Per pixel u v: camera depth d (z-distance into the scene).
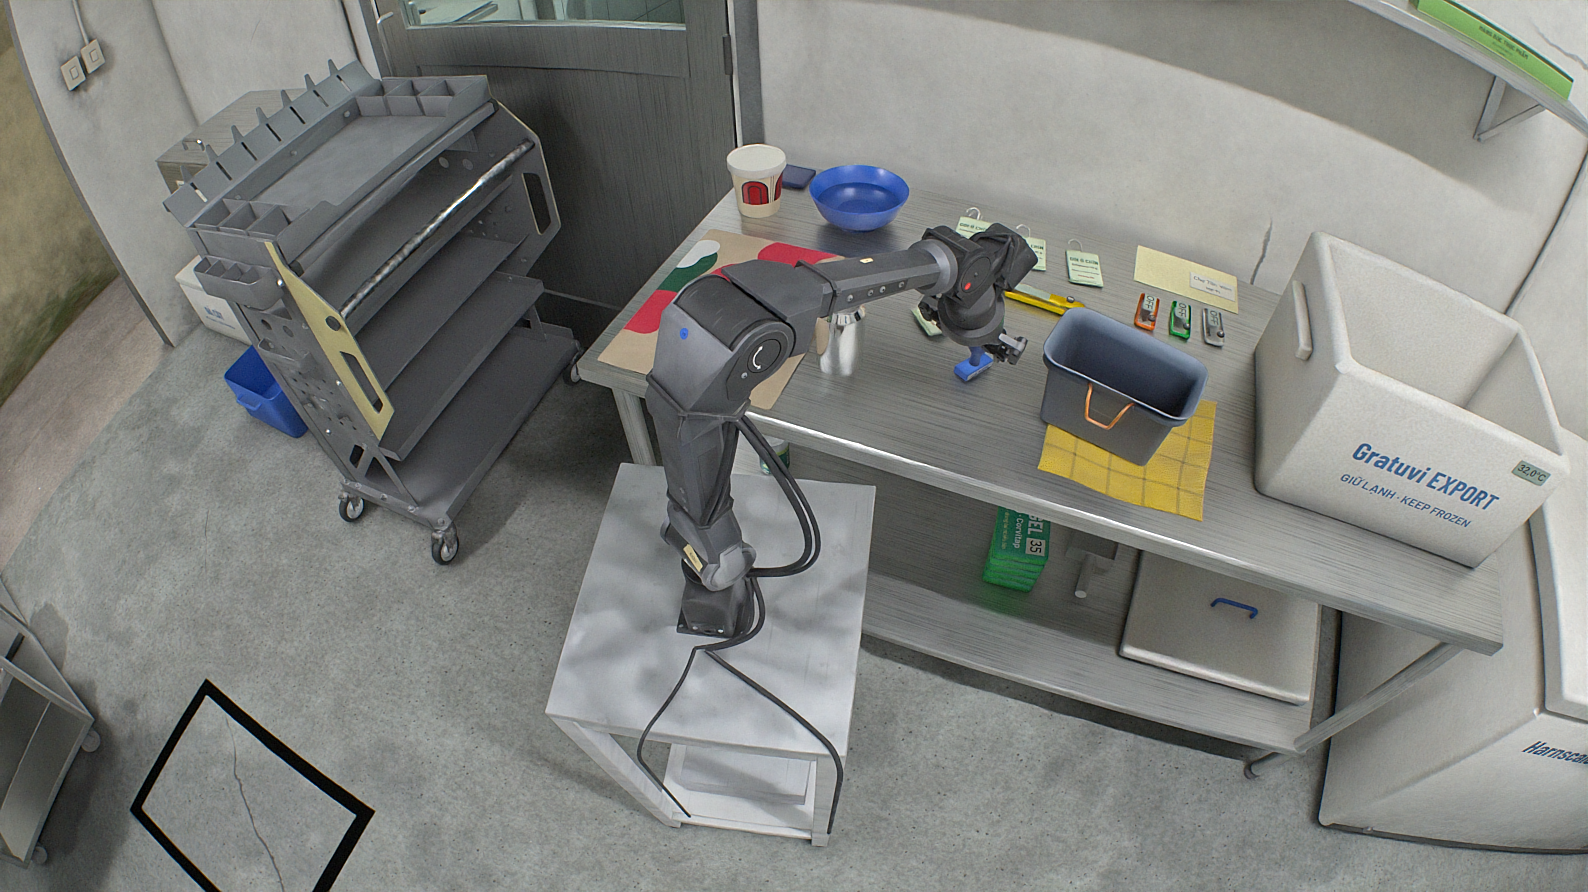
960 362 1.128
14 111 1.913
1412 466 0.788
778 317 0.610
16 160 2.059
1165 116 1.131
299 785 1.485
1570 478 0.911
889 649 1.732
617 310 2.163
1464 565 0.853
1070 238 1.327
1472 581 0.834
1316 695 1.559
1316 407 0.812
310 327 1.309
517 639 1.761
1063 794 1.485
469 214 1.624
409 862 1.392
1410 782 1.031
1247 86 1.012
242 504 2.021
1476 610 0.802
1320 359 0.815
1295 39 0.902
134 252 2.180
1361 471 0.840
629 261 1.999
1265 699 1.359
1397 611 0.824
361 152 1.427
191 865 1.297
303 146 1.441
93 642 1.679
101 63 1.643
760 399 1.087
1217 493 0.966
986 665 1.464
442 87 1.516
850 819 1.481
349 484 1.910
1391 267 0.890
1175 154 1.177
